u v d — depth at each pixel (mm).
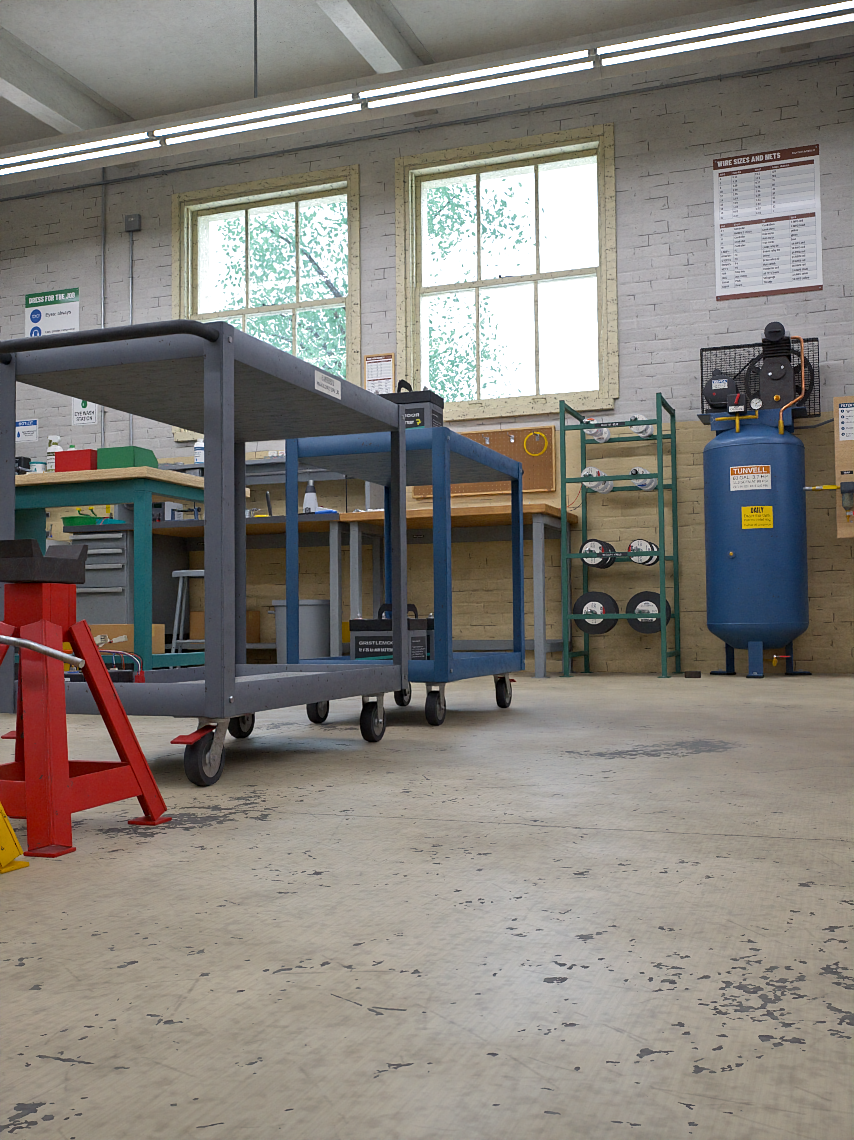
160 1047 788
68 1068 752
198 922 1119
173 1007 870
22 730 1708
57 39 6606
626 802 1828
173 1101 698
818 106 6175
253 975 948
